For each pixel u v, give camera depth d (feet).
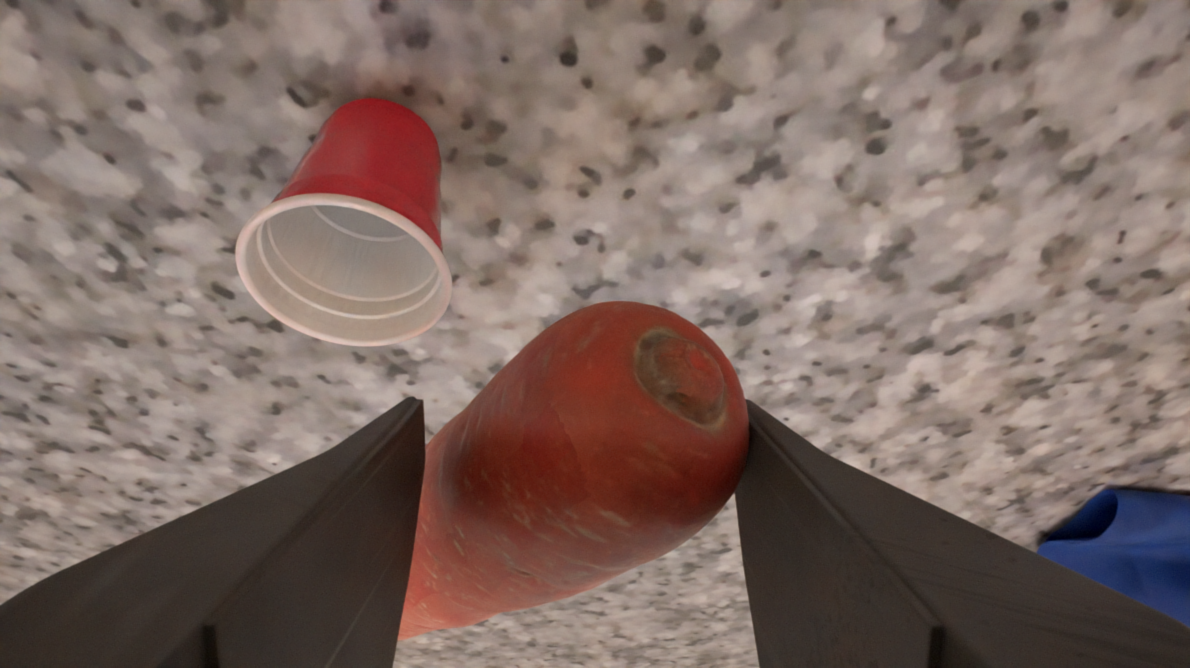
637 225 0.893
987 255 0.936
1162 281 0.973
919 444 1.250
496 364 1.081
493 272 0.947
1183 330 1.046
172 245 0.906
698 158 0.824
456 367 1.085
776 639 0.352
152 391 1.117
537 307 0.995
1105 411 1.188
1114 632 0.209
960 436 1.234
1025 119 0.792
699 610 1.760
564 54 0.732
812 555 0.306
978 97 0.772
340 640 0.303
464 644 1.904
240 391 1.120
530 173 0.835
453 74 0.746
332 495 0.296
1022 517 1.445
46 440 1.209
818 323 1.025
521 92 0.762
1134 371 1.113
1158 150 0.822
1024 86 0.763
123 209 0.864
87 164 0.818
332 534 0.293
